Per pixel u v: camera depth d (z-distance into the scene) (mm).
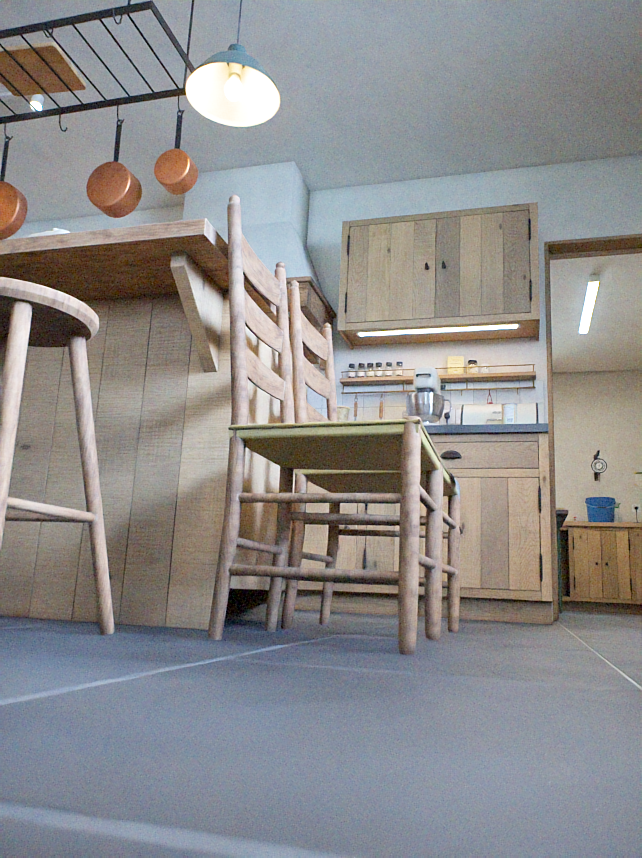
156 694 711
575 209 4121
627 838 345
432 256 3939
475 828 349
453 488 2085
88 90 3770
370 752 502
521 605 3213
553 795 414
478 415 3565
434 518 1745
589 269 5538
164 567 1761
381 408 4091
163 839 314
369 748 514
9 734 504
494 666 1154
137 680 802
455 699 773
